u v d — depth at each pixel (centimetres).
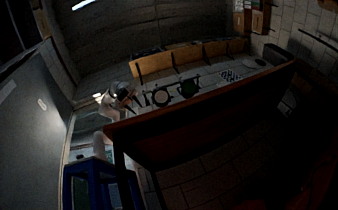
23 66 53.9
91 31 175.4
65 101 133.2
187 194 64.4
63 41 157.3
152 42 244.6
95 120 326.2
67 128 126.6
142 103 140.1
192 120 44.2
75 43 179.2
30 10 37.9
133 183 53.3
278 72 57.3
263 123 93.8
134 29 207.3
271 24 132.8
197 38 261.1
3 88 28.2
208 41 189.8
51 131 86.6
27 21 42.3
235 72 161.8
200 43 185.0
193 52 184.3
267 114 93.2
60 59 148.2
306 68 82.1
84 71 226.2
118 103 60.3
